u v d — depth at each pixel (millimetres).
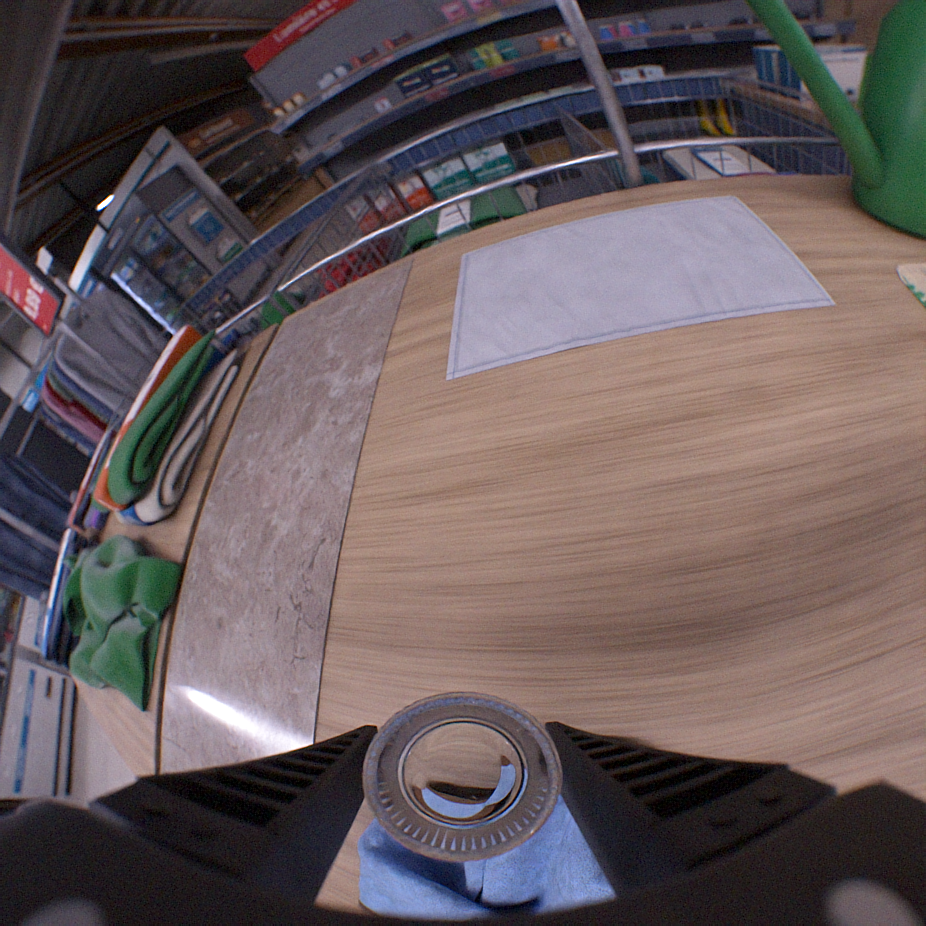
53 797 1233
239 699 254
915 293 141
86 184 3086
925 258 140
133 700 300
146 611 338
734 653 143
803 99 359
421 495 279
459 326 359
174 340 568
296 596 282
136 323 1383
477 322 350
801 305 204
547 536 223
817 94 121
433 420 311
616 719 154
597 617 187
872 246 180
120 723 317
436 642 219
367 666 228
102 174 3417
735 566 164
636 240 318
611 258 319
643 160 1860
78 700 1996
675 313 257
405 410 333
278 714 232
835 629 116
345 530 295
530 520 233
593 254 332
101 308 1169
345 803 61
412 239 840
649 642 168
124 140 2682
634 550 195
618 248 322
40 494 882
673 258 285
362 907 121
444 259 450
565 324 300
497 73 1464
